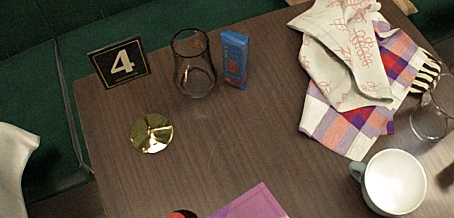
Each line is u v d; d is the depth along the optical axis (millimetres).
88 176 895
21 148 664
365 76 593
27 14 916
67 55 988
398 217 491
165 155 542
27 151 676
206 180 523
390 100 557
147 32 1024
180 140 554
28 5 898
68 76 951
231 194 513
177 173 528
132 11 1067
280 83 605
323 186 518
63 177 833
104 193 511
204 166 534
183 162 537
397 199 495
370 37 598
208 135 558
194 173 528
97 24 1044
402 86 578
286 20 674
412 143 549
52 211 967
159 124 557
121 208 501
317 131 551
